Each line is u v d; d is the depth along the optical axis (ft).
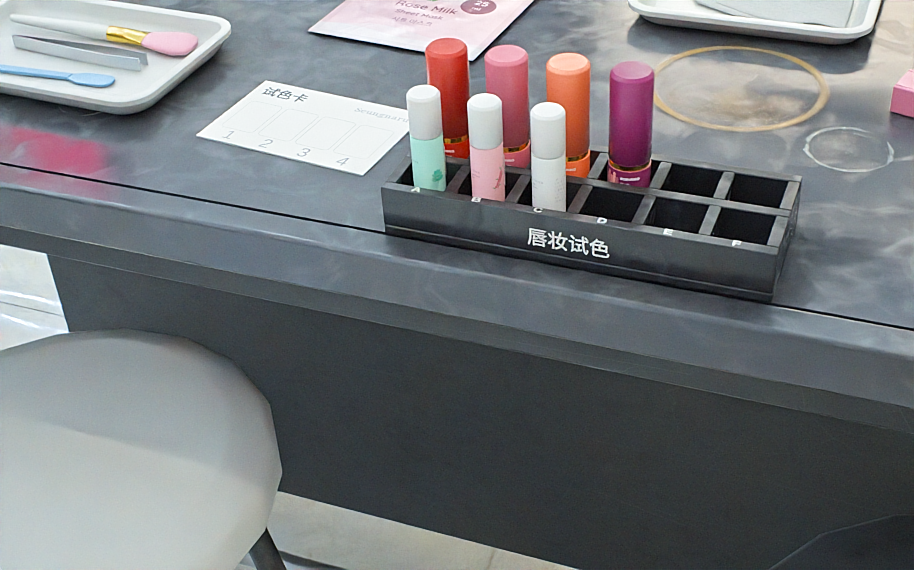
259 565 3.329
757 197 2.062
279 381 4.464
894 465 3.680
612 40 2.640
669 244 1.927
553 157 1.963
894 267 1.975
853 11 2.667
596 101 2.439
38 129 2.469
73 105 2.519
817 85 2.444
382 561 5.215
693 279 1.947
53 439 2.969
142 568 2.673
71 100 2.500
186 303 4.411
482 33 2.670
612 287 1.972
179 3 2.902
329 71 2.596
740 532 4.059
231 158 2.343
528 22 2.728
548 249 2.017
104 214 2.256
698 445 3.915
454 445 4.320
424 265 2.051
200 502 2.800
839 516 3.868
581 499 4.241
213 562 2.729
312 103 2.485
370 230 2.136
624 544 4.289
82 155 2.380
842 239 2.041
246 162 2.328
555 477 4.227
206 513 2.785
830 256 2.006
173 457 2.909
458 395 4.176
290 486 4.781
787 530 3.979
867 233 2.050
